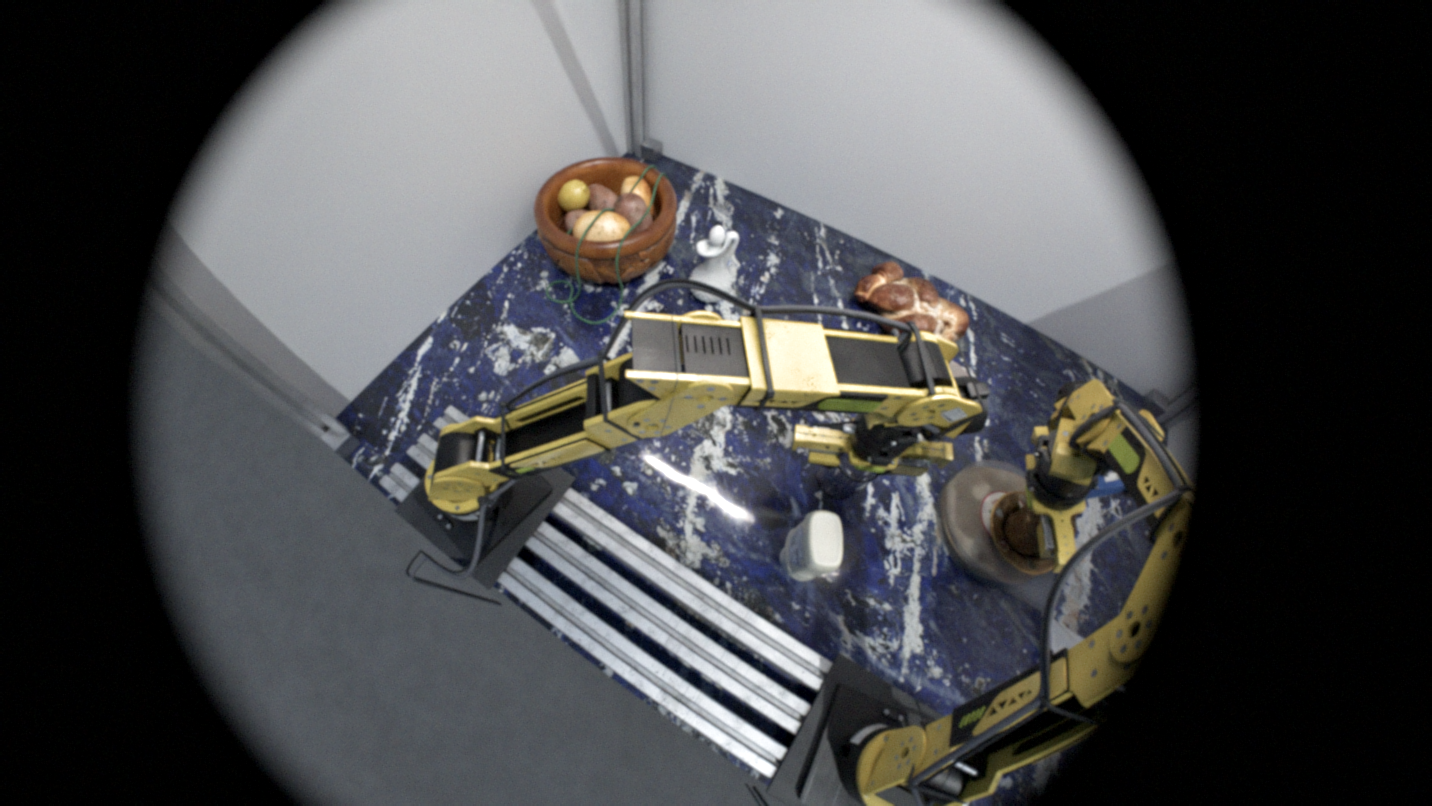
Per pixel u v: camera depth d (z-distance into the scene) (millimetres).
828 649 608
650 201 815
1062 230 692
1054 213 681
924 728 404
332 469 1536
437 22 544
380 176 608
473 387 784
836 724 515
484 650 1296
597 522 650
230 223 466
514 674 1270
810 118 812
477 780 1142
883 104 720
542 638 1316
